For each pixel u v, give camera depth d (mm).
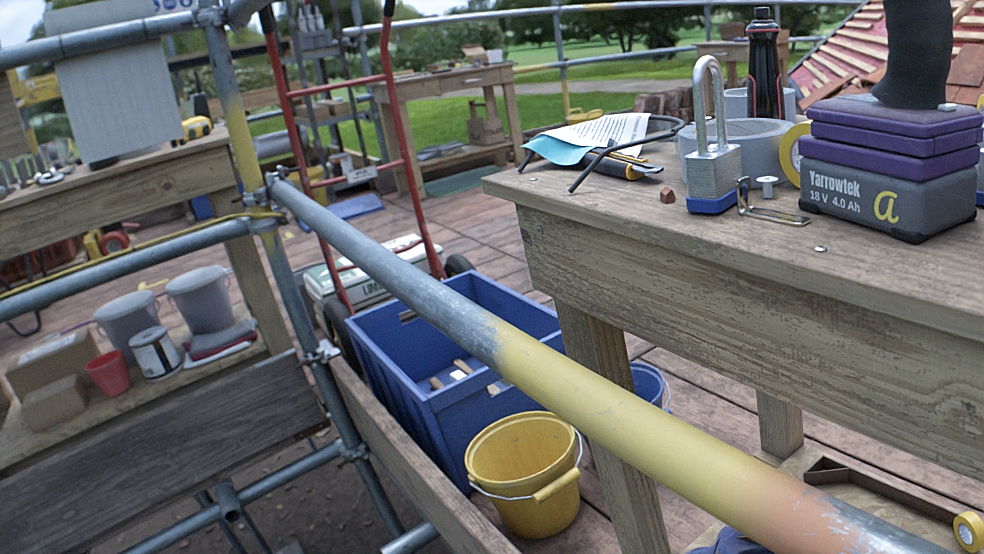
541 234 587
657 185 544
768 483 367
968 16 2615
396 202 3397
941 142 383
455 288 1639
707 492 376
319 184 1536
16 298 770
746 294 435
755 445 1413
